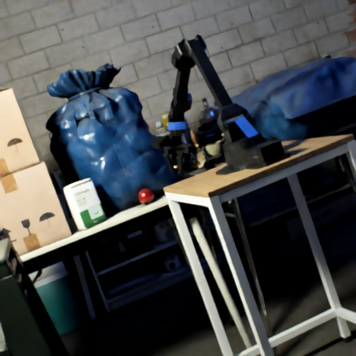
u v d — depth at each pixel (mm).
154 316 3343
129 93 2377
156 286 3776
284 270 3332
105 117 2361
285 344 2433
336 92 2235
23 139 2191
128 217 2241
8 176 2169
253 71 4179
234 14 4142
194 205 2320
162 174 2405
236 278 1681
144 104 4014
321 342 2341
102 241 2240
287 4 4226
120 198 2349
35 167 2191
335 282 2896
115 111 2357
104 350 3096
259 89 2515
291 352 2347
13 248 1985
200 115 3908
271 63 4207
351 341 2263
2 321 1606
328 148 1749
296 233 3817
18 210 2177
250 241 3760
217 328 2127
